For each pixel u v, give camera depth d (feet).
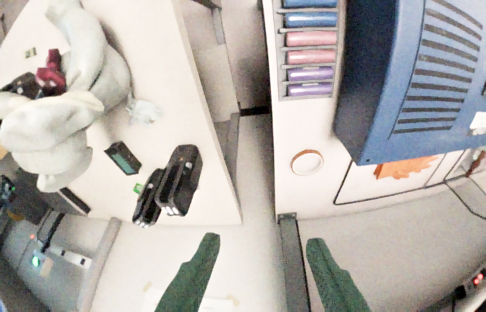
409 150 0.606
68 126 0.336
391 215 1.563
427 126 0.503
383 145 0.594
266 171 2.450
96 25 0.421
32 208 1.584
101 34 0.450
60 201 1.543
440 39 0.276
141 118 0.762
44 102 0.241
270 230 1.775
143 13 0.540
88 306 1.100
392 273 1.124
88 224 2.101
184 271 0.242
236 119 3.158
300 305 1.040
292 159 1.102
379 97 0.470
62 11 0.368
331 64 0.659
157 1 0.513
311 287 1.260
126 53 0.655
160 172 1.172
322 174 1.220
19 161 0.288
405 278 1.037
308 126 0.935
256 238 1.731
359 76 0.562
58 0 0.323
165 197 0.747
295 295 1.107
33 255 1.197
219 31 2.402
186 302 0.184
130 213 1.817
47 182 0.454
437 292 0.776
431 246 1.135
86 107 0.352
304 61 0.633
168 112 0.890
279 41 0.630
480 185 1.278
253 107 3.996
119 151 0.985
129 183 1.373
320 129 0.946
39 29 0.447
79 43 0.389
